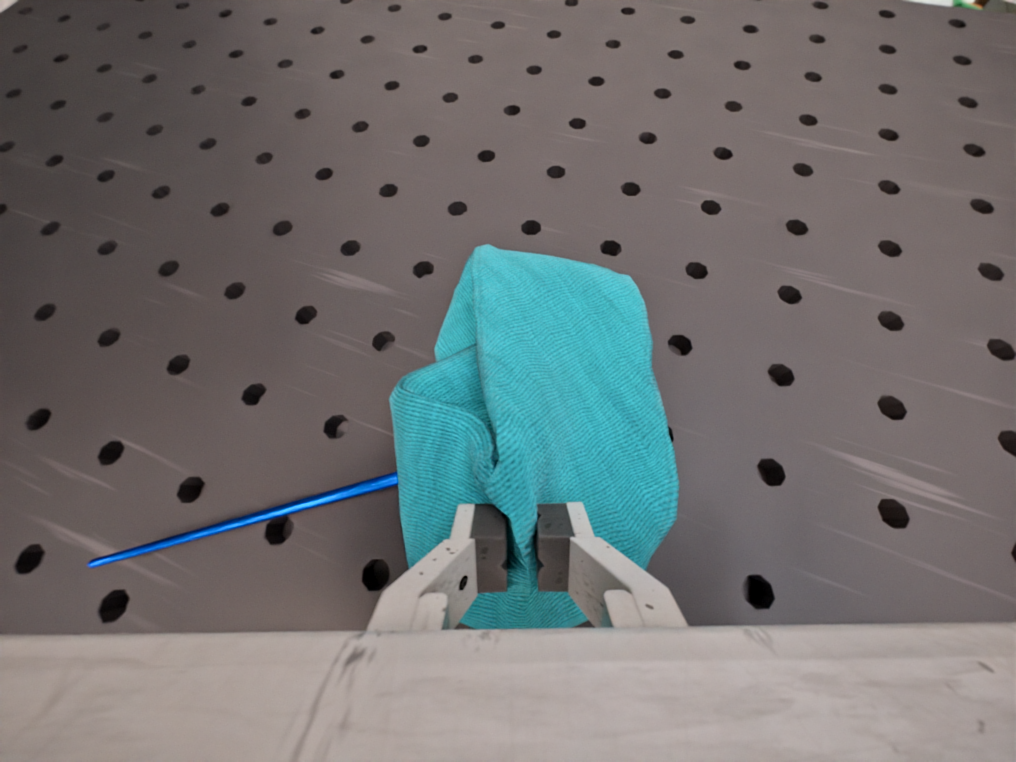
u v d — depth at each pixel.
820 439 0.156
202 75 0.275
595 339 0.146
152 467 0.163
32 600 0.144
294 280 0.199
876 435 0.156
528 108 0.246
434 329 0.184
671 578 0.139
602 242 0.201
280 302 0.194
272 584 0.143
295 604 0.140
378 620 0.064
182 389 0.177
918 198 0.204
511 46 0.274
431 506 0.119
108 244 0.217
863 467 0.151
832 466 0.152
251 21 0.302
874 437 0.156
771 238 0.198
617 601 0.066
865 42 0.260
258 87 0.267
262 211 0.220
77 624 0.141
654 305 0.185
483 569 0.089
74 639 0.054
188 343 0.186
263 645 0.052
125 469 0.163
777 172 0.216
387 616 0.064
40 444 0.169
